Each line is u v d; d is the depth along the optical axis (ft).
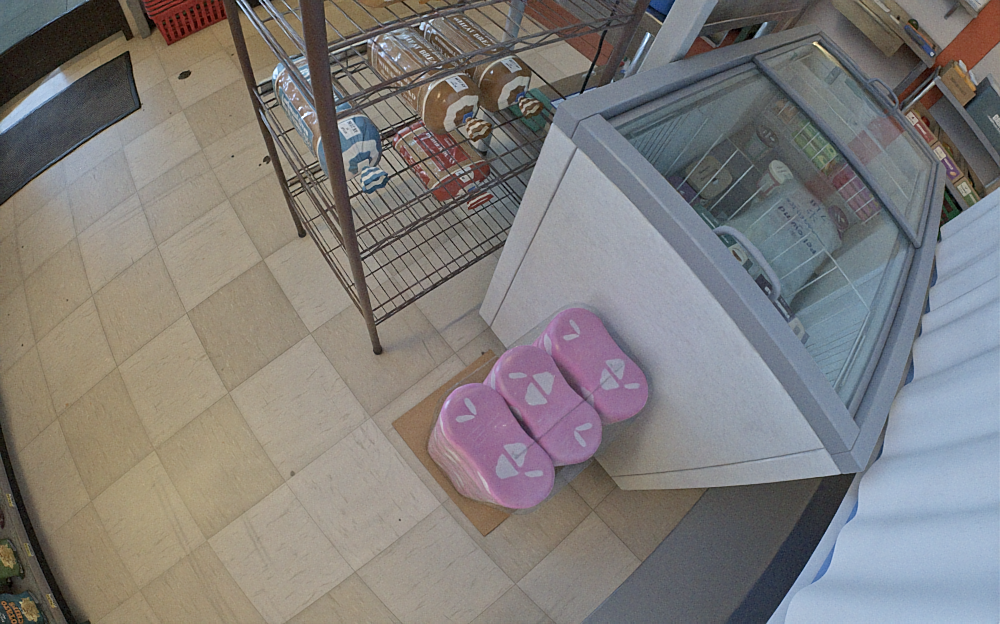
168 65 4.984
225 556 2.992
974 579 0.680
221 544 3.027
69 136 4.177
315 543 3.239
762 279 2.593
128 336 3.514
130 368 3.404
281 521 3.248
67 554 2.492
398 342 4.108
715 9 2.345
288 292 4.076
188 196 4.244
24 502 2.515
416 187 4.829
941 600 0.707
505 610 3.304
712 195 3.696
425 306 4.301
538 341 2.505
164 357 3.540
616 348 2.288
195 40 5.275
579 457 2.026
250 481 3.320
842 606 1.028
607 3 2.171
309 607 2.990
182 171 4.350
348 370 3.909
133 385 3.353
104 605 2.424
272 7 1.279
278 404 3.648
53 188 3.865
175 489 3.105
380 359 4.010
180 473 3.176
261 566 3.041
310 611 2.977
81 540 2.606
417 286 4.367
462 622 3.197
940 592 0.744
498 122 4.465
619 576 3.584
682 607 2.861
